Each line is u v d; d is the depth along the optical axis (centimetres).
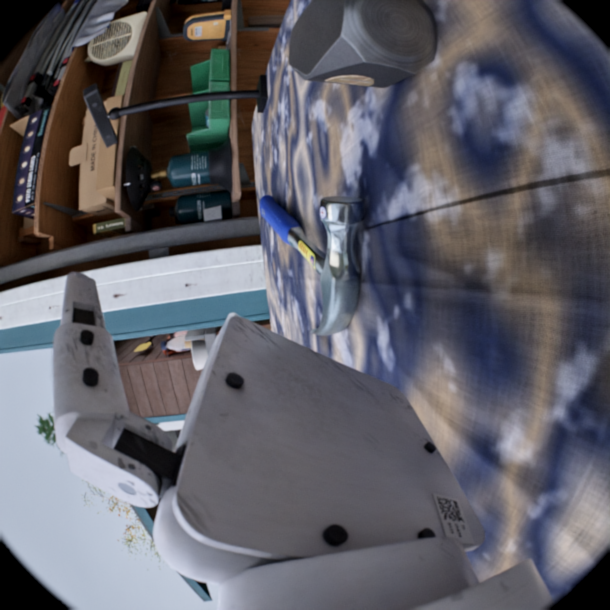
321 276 22.4
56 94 50.0
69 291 7.7
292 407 7.1
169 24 87.6
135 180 65.2
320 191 27.0
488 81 7.4
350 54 9.1
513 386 9.3
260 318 79.0
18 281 82.5
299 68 13.3
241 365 7.7
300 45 12.5
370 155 17.3
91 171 65.4
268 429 5.9
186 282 70.5
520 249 8.5
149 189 72.1
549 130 5.9
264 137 50.9
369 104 15.9
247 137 108.1
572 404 6.4
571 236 6.3
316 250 25.9
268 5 98.9
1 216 56.7
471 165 9.9
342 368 11.1
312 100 24.9
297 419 6.8
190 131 101.1
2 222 57.9
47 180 58.0
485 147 8.9
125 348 326.0
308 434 6.5
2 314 52.5
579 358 6.3
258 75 105.9
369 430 7.9
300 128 29.8
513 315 9.2
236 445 5.0
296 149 32.4
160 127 97.1
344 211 18.1
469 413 11.8
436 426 14.4
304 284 37.1
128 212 70.8
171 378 264.8
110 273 64.1
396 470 6.6
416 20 7.7
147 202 87.5
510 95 6.8
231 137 70.5
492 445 10.2
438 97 10.3
